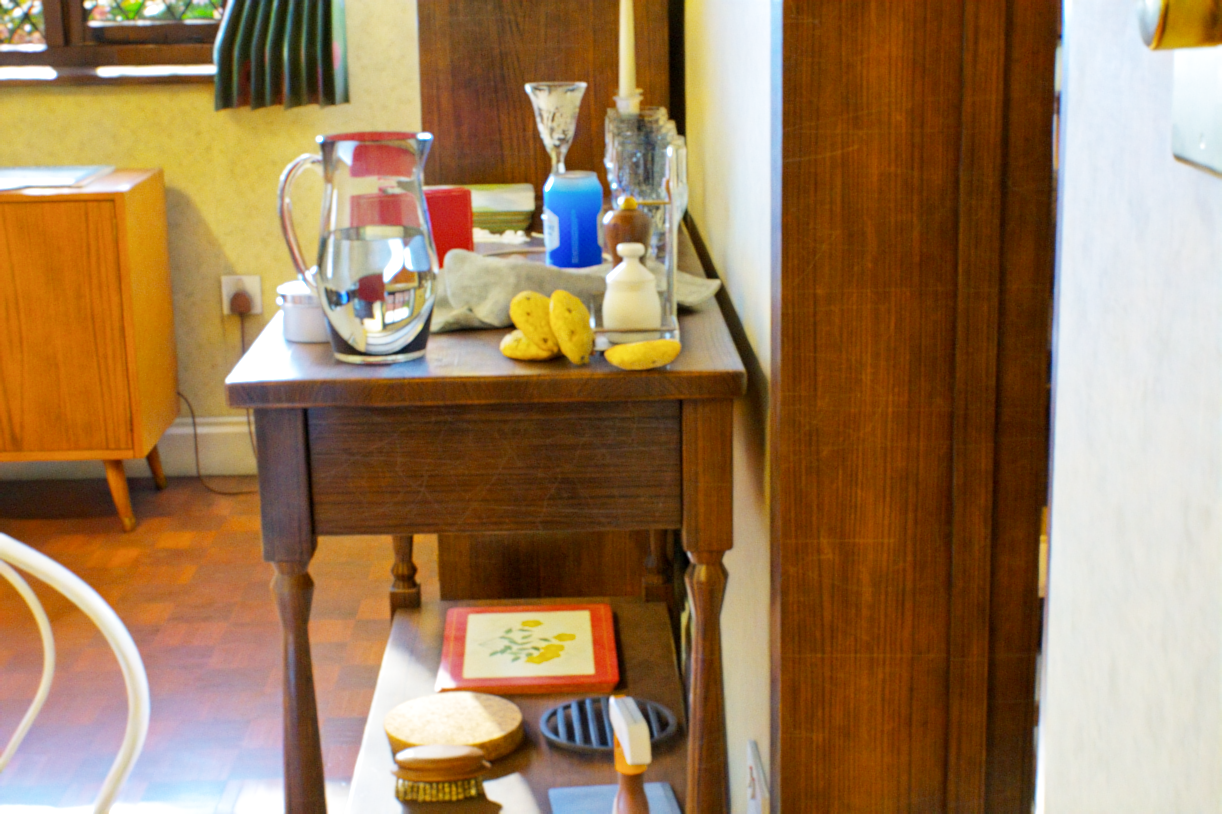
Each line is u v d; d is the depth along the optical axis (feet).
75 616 11.759
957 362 5.331
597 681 8.924
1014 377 5.382
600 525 6.132
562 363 6.029
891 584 5.512
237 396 5.878
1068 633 2.171
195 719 10.153
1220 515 1.582
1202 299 1.625
